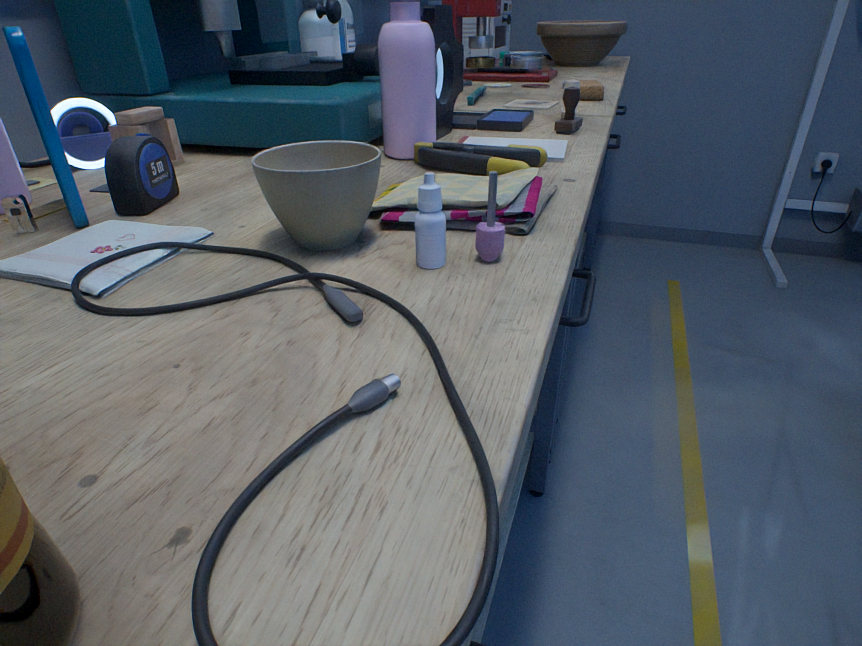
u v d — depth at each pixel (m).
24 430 0.247
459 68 0.815
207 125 0.709
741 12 2.222
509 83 1.362
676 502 1.313
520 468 1.182
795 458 1.430
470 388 0.269
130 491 0.214
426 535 0.194
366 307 0.344
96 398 0.267
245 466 0.225
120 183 0.496
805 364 1.802
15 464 0.228
